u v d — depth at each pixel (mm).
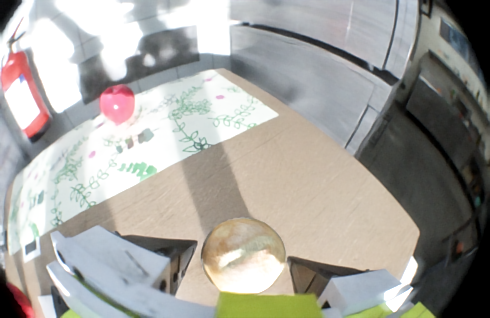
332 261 137
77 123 565
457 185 856
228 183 206
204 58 773
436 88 1152
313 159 231
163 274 51
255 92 352
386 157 1295
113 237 57
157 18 502
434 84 1164
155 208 181
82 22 302
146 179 207
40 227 124
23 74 164
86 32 348
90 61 445
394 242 133
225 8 618
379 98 312
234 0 548
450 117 937
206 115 294
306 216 176
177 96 338
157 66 664
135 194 191
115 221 164
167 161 225
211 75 402
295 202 188
